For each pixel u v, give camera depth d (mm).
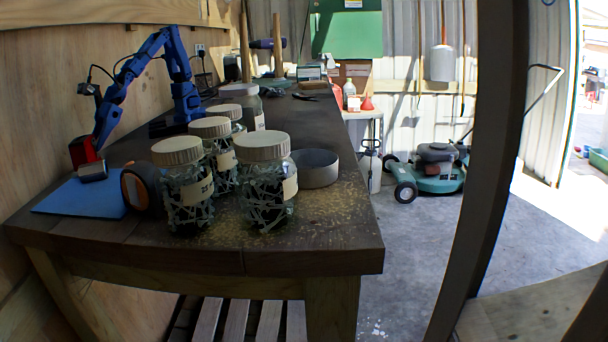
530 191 2113
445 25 2311
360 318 1217
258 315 1008
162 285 411
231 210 398
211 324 912
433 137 2699
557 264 1301
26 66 409
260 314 1006
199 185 324
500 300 198
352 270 326
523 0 130
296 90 1286
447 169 2199
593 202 1807
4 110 362
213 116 472
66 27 513
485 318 185
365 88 2494
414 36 2379
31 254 375
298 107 966
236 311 974
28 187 431
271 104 1029
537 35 2136
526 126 2514
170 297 1018
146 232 347
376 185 2250
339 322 387
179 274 400
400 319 1187
